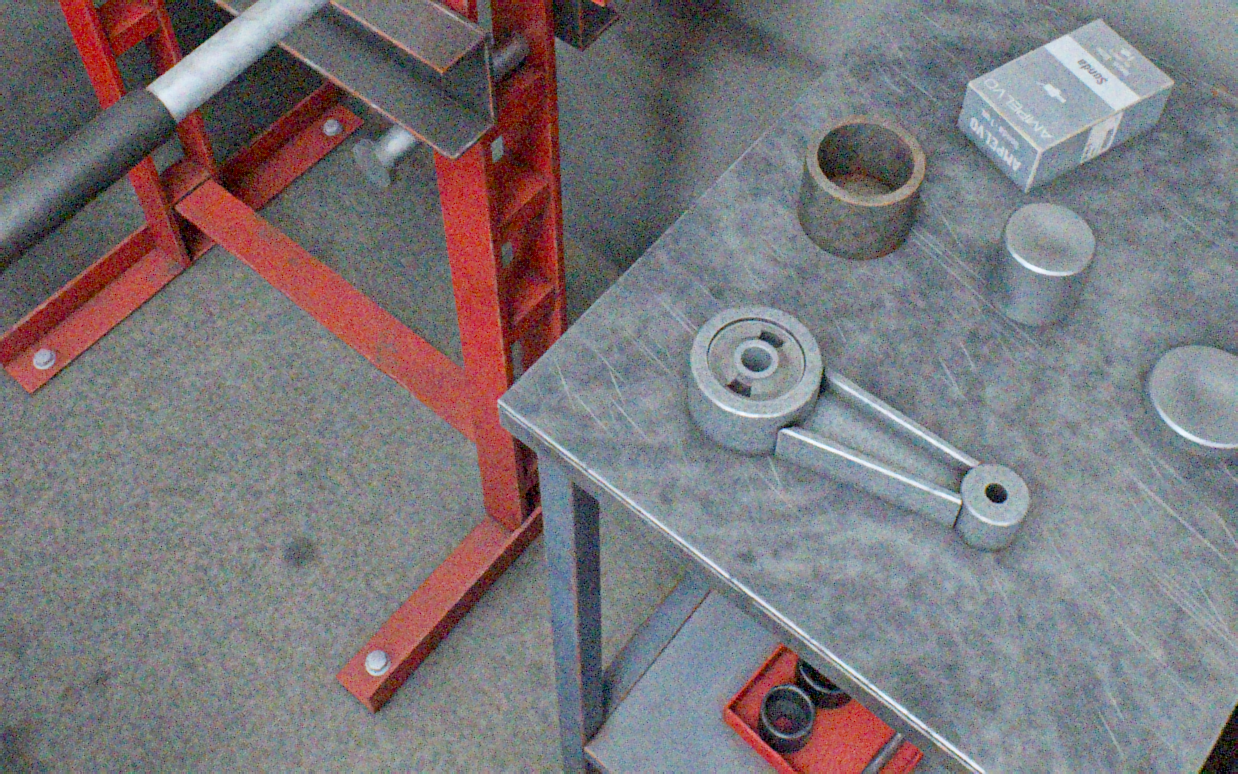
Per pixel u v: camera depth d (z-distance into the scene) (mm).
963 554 834
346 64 1144
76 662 1624
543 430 893
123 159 702
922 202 997
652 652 1388
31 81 1909
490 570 1631
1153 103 1005
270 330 1897
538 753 1545
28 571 1694
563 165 1869
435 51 1020
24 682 1611
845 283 956
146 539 1715
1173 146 1023
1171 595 816
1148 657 794
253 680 1604
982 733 771
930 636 804
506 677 1598
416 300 1920
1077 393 899
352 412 1815
